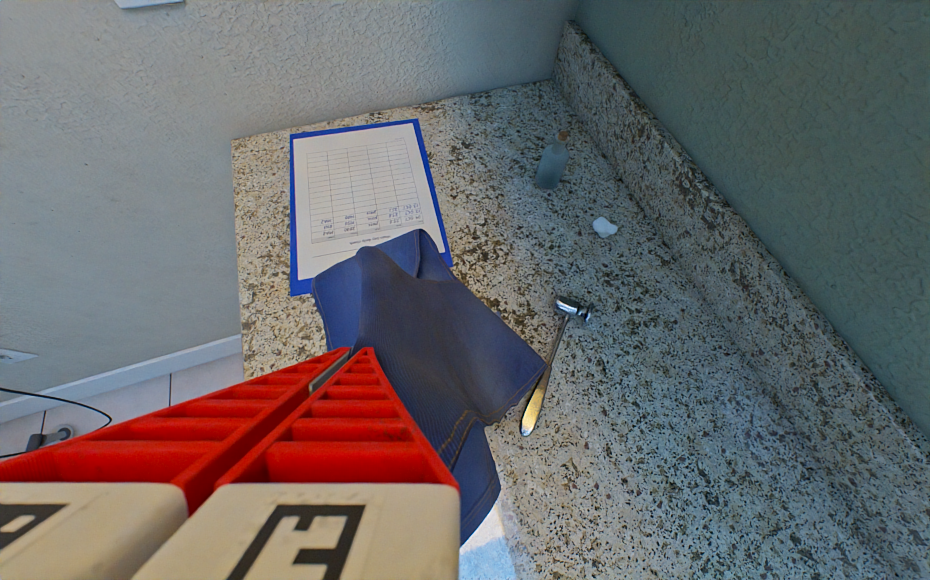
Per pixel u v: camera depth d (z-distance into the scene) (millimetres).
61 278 706
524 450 368
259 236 476
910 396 299
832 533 344
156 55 434
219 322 1075
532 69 635
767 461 371
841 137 294
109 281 759
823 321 339
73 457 61
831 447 354
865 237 298
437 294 319
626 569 325
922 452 288
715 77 381
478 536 333
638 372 410
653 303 451
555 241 489
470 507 247
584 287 458
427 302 260
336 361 114
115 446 62
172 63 447
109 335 941
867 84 270
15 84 414
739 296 406
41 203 554
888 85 260
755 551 335
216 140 557
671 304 451
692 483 359
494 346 327
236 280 910
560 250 483
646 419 386
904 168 264
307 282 443
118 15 391
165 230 685
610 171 554
